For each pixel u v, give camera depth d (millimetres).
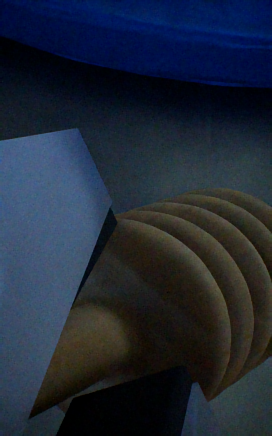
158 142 253
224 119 255
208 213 101
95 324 86
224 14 230
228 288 94
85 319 86
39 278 54
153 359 91
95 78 258
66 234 64
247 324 95
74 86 257
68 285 59
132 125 254
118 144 252
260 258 100
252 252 100
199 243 95
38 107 255
